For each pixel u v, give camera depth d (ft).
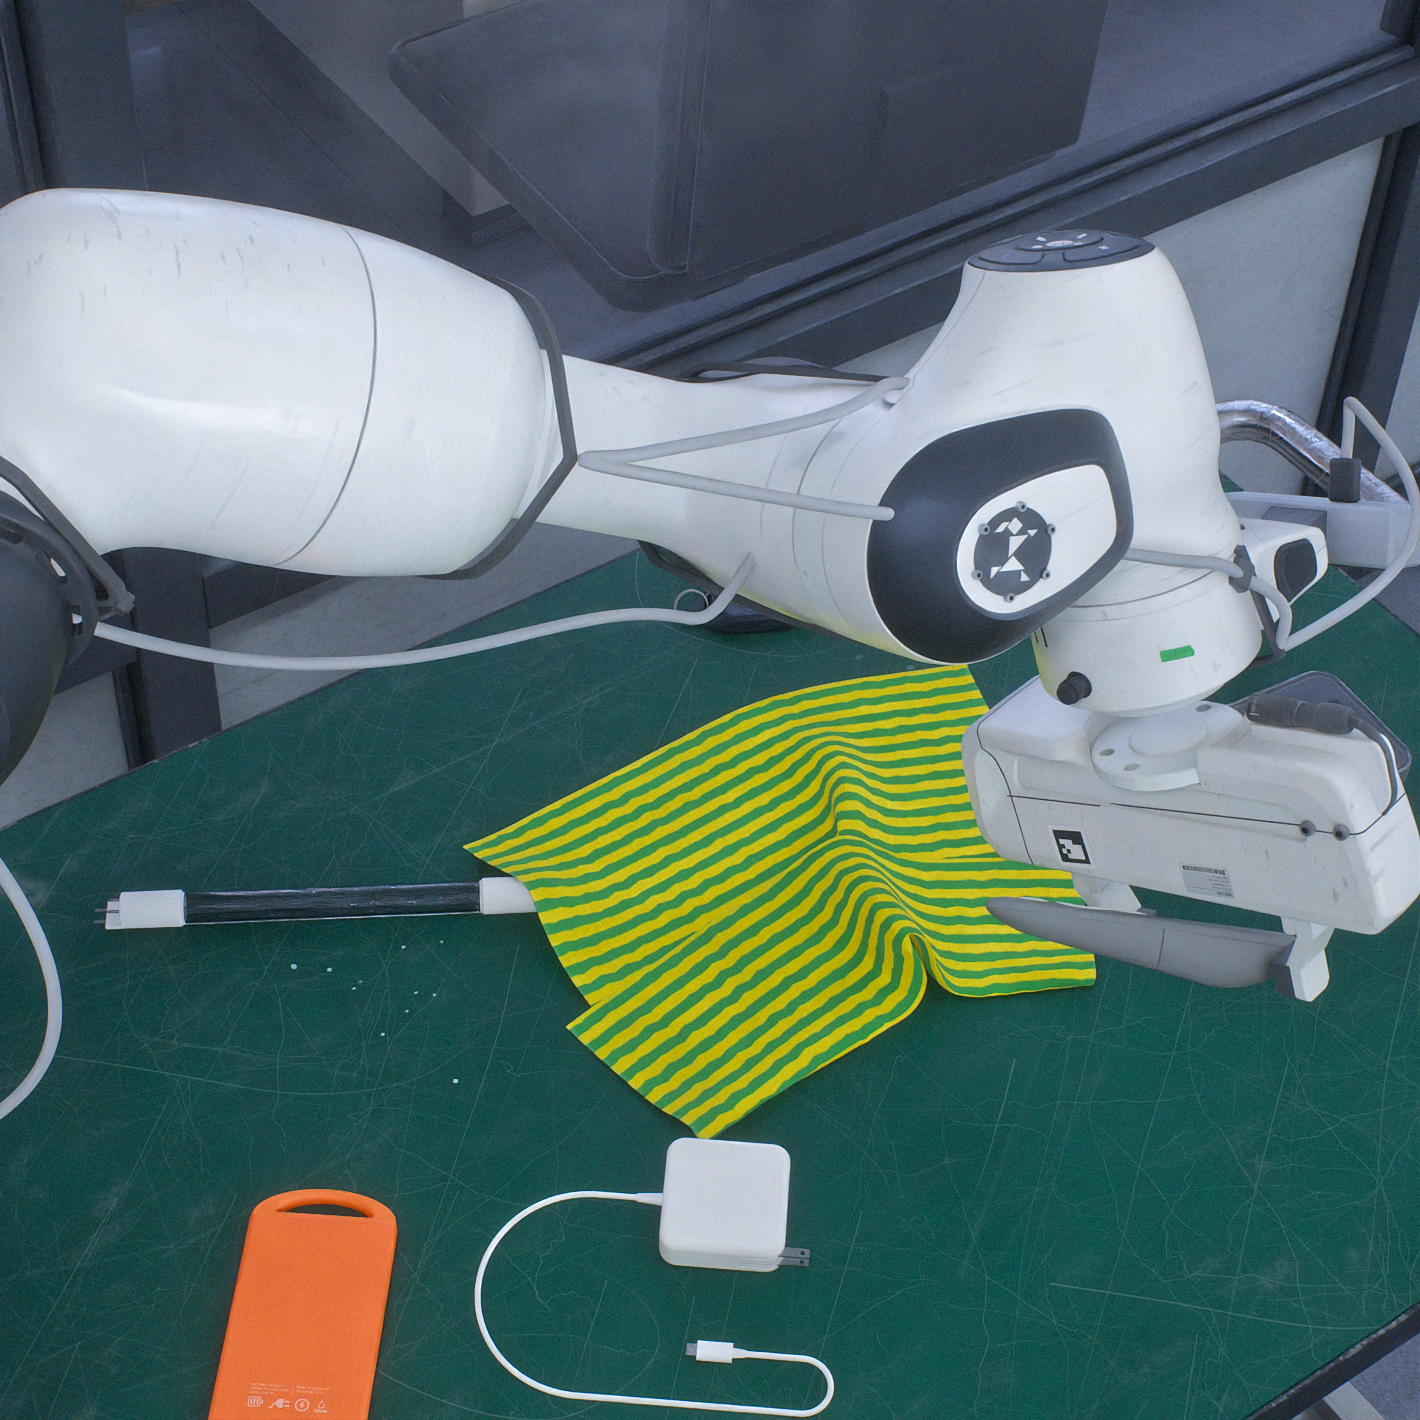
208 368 2.634
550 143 7.913
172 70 10.840
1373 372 8.211
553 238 7.751
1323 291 7.991
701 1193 4.016
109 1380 3.858
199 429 2.648
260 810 4.612
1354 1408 6.074
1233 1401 3.887
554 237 7.744
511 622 4.945
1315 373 8.242
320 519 2.761
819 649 4.920
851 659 4.905
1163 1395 3.891
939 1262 4.033
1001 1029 4.336
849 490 3.226
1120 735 3.689
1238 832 3.559
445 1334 3.925
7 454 2.610
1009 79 7.512
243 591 6.013
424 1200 4.082
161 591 5.860
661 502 3.437
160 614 5.900
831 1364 3.910
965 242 6.833
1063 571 3.252
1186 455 3.363
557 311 9.841
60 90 4.950
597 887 4.505
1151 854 3.691
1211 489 3.432
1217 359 7.886
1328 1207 4.120
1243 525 3.655
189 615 5.953
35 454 2.618
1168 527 3.394
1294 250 7.773
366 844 4.566
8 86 5.048
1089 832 3.755
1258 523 3.687
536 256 10.064
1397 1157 4.188
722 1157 4.052
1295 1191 4.139
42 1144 4.132
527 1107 4.205
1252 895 3.595
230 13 11.139
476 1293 3.945
